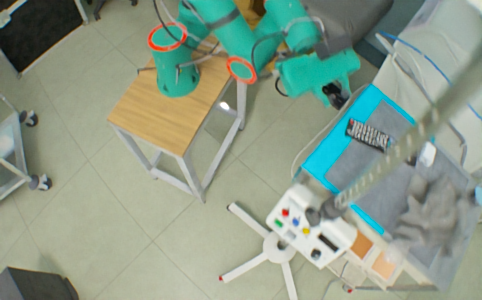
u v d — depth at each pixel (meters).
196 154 1.513
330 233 0.596
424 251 0.566
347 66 0.621
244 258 1.308
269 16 0.631
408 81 0.853
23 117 1.407
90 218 1.340
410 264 0.621
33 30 1.538
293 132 1.586
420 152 0.672
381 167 0.331
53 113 1.589
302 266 1.298
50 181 1.346
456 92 0.185
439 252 0.565
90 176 1.435
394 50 0.780
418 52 0.724
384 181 0.636
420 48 0.721
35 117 1.497
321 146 0.666
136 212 1.372
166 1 2.029
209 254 1.309
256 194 1.439
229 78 0.979
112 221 1.344
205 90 0.947
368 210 0.607
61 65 1.757
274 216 0.677
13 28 1.373
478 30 0.683
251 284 1.257
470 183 0.641
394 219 0.599
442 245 0.572
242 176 1.474
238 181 1.463
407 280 1.258
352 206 0.612
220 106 1.477
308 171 0.641
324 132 1.594
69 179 1.419
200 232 1.350
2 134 1.290
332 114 1.644
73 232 1.300
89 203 1.373
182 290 1.229
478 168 0.812
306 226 0.629
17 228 1.264
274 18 0.620
